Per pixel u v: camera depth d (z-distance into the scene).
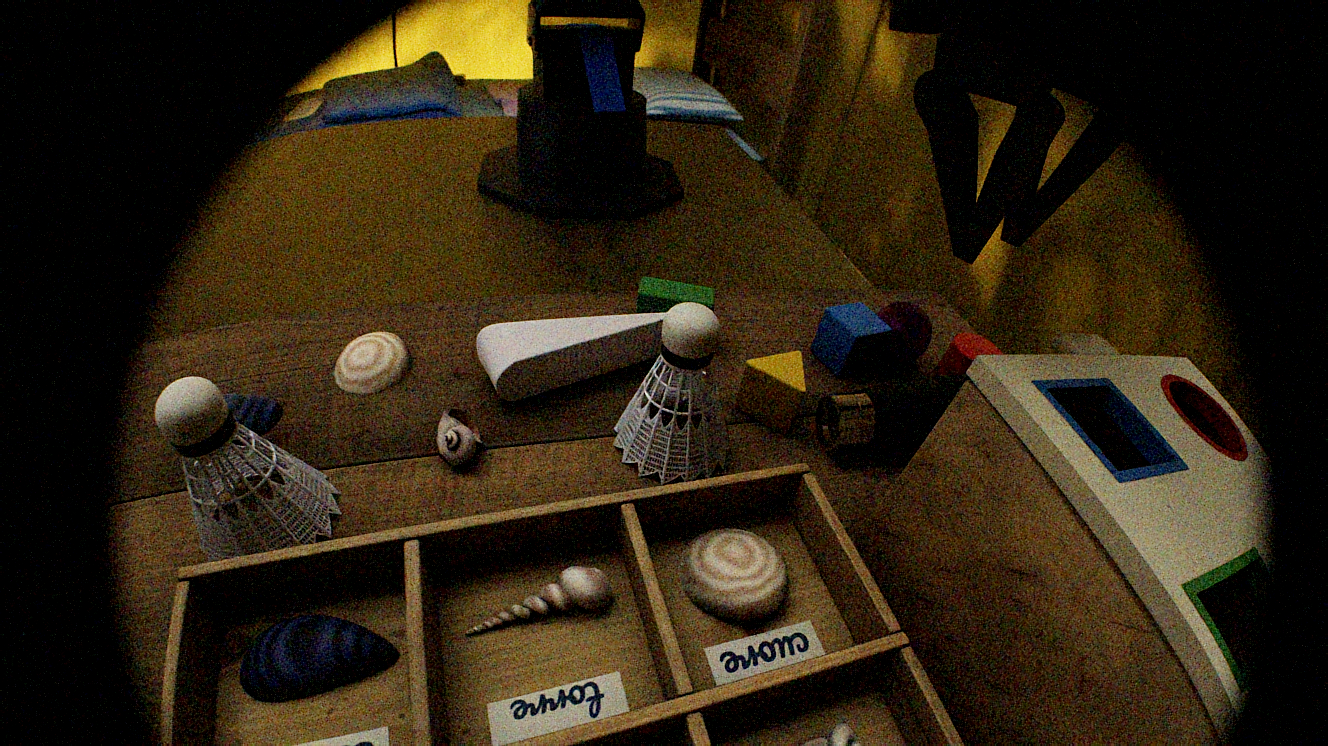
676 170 0.557
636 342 0.301
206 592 0.172
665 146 0.604
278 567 0.176
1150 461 0.165
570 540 0.222
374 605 0.198
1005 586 0.173
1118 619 0.134
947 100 0.167
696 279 0.413
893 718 0.202
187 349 0.275
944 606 0.204
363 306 0.336
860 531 0.254
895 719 0.200
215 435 0.165
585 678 0.194
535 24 0.366
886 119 1.135
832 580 0.228
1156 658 0.124
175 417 0.151
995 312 0.973
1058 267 0.823
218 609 0.179
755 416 0.301
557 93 0.420
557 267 0.395
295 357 0.282
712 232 0.470
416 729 0.150
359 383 0.270
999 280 0.949
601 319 0.286
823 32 1.179
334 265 0.362
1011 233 0.222
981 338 0.339
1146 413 0.170
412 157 0.501
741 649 0.210
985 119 0.885
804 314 0.383
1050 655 0.158
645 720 0.161
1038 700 0.164
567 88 0.420
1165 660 0.121
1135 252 0.686
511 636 0.199
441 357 0.297
